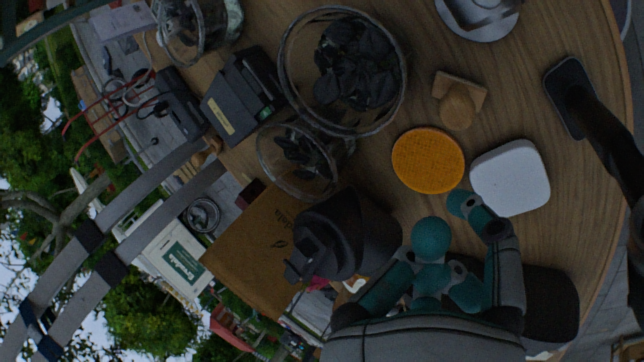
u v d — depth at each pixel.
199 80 0.333
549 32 0.089
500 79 0.139
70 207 3.740
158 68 0.374
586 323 0.883
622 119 0.075
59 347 0.167
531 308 0.182
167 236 2.407
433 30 0.145
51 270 0.229
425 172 0.231
